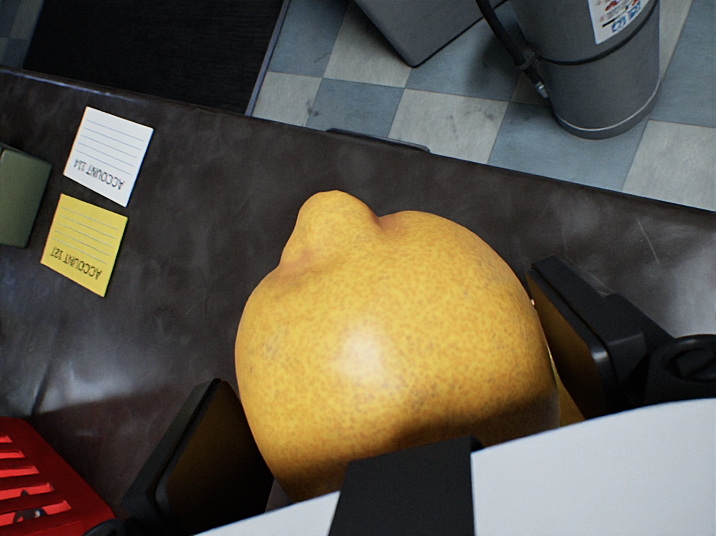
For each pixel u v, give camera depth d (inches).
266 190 14.41
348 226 4.12
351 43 57.60
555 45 29.63
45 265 20.44
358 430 3.49
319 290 3.77
